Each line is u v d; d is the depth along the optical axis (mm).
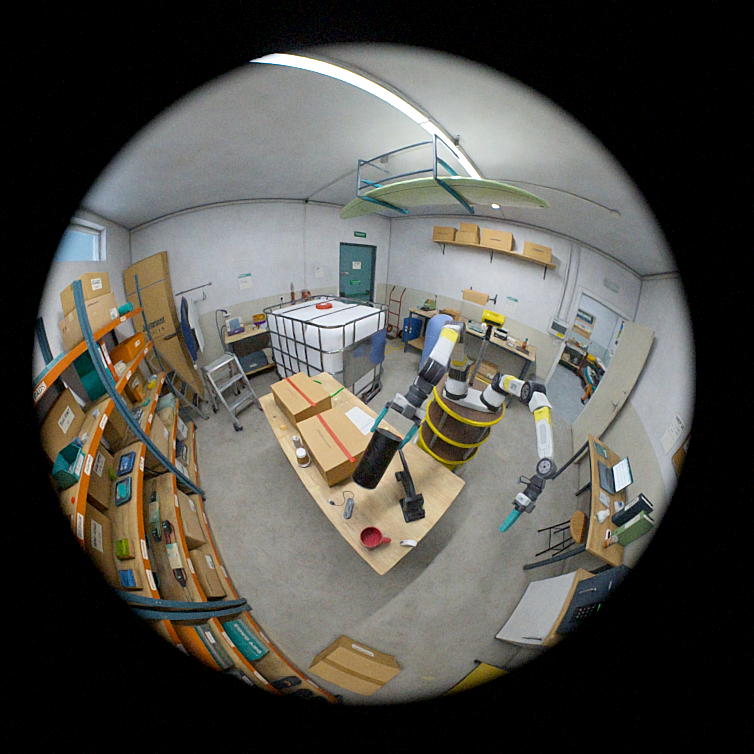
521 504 362
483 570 702
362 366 1918
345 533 570
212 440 1659
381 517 636
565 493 1006
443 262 2958
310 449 744
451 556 882
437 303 3430
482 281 2555
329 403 1094
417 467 848
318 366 1701
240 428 1812
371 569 854
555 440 1687
